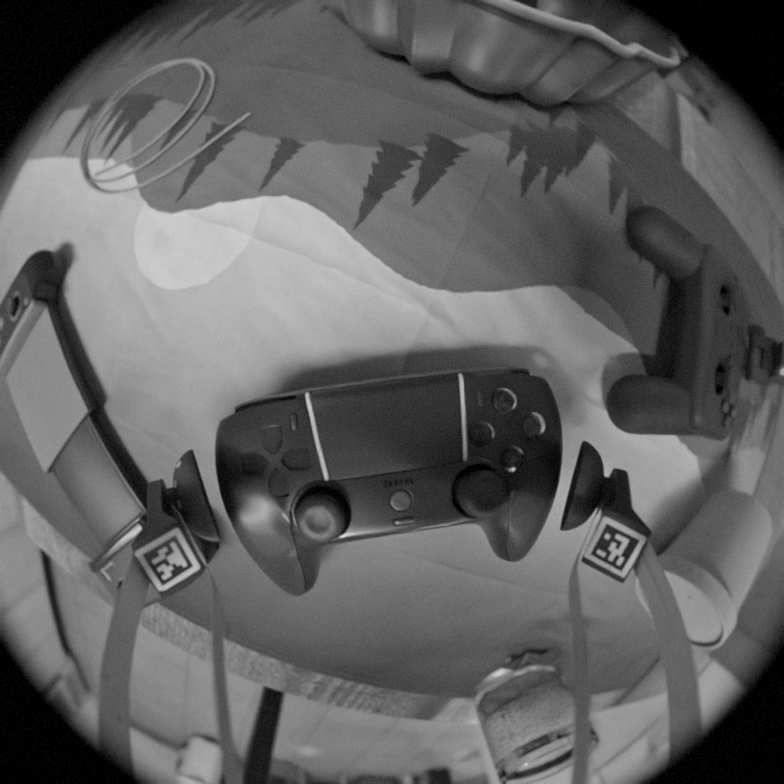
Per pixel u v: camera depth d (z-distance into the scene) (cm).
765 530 12.6
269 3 12.6
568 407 17.9
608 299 17.5
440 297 16.7
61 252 13.9
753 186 18.4
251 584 17.3
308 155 15.2
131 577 6.9
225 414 16.3
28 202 12.5
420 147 15.7
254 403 13.0
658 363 18.3
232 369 16.1
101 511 14.9
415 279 16.5
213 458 16.4
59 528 15.7
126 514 15.1
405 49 11.5
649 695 24.5
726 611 10.6
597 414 18.1
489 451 12.7
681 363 15.4
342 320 16.4
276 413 12.5
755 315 19.3
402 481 12.4
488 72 11.3
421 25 8.9
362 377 16.7
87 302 14.6
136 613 6.5
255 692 99.8
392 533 12.3
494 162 16.1
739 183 18.1
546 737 11.9
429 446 12.6
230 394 16.2
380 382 13.2
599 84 10.9
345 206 15.7
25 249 13.2
